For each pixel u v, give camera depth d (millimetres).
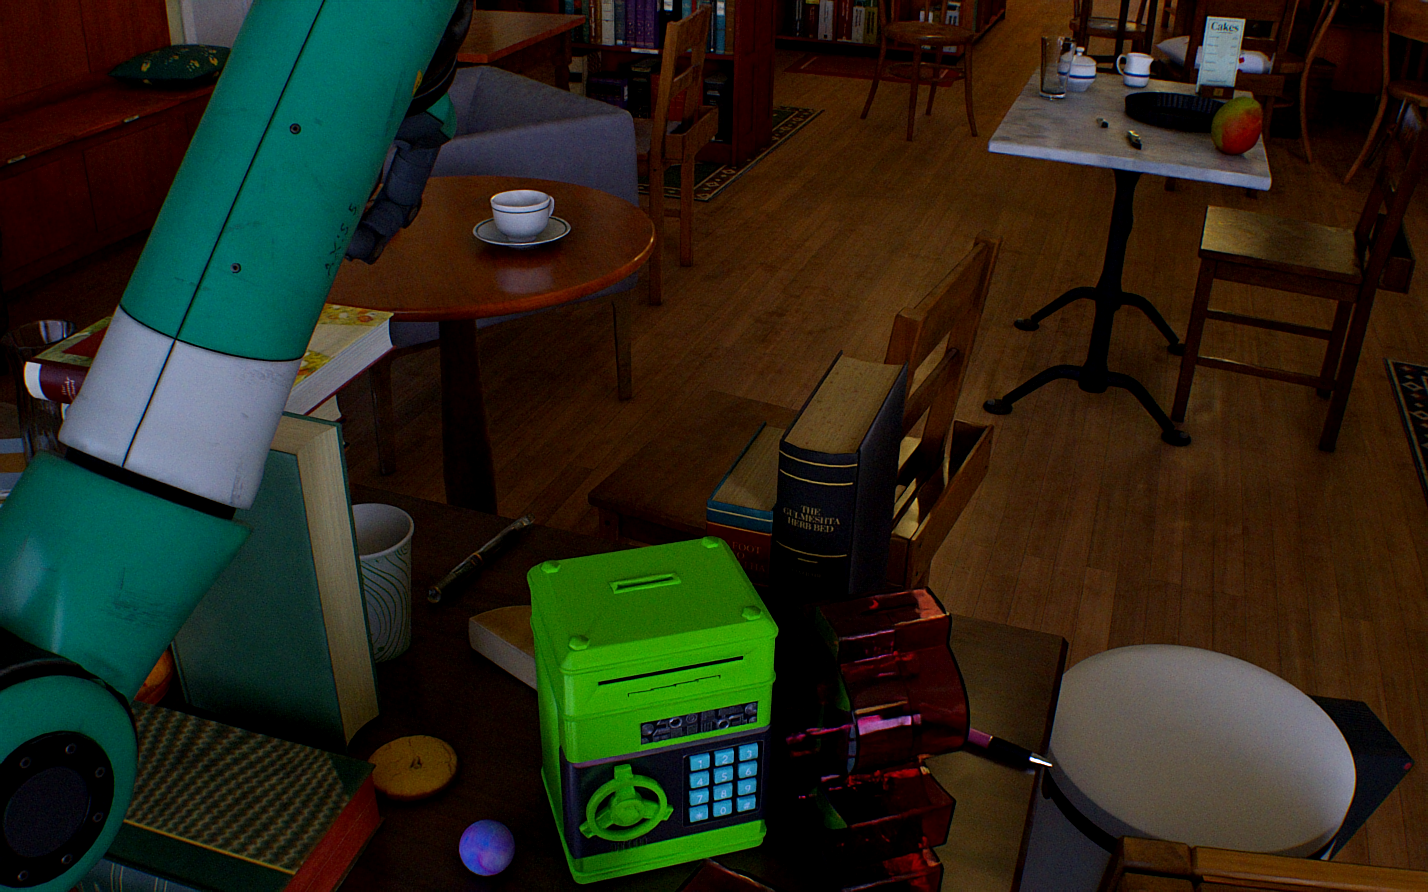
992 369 3325
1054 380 3272
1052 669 988
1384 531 2619
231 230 454
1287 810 1060
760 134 5217
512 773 875
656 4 4850
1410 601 2381
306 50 464
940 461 1943
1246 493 2759
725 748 759
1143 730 1154
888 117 5846
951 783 873
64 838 413
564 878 790
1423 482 2811
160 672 919
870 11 7042
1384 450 2957
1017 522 2637
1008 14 8878
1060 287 3888
